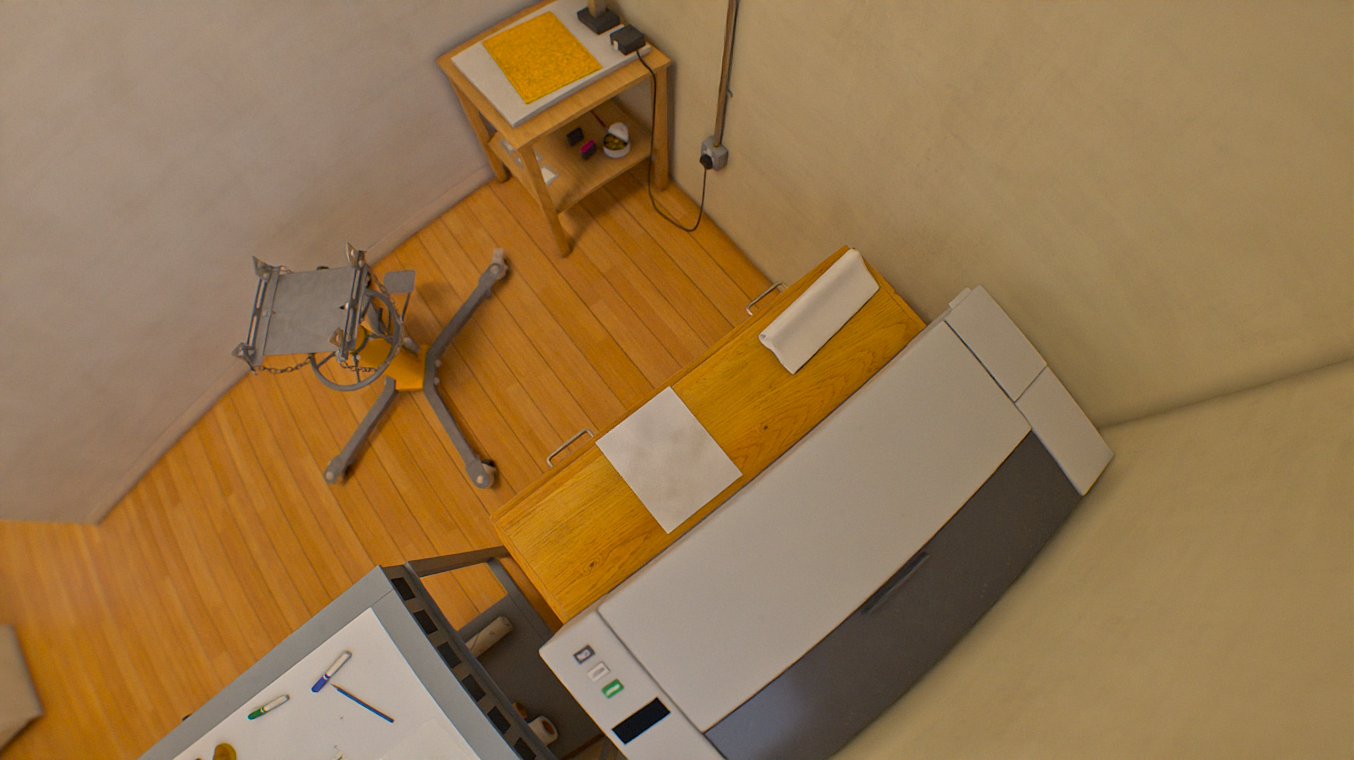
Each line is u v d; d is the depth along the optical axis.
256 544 1.817
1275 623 0.323
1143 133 0.570
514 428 1.936
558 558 1.005
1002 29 0.655
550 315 2.041
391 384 1.876
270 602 1.761
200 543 1.810
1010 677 0.606
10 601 1.690
